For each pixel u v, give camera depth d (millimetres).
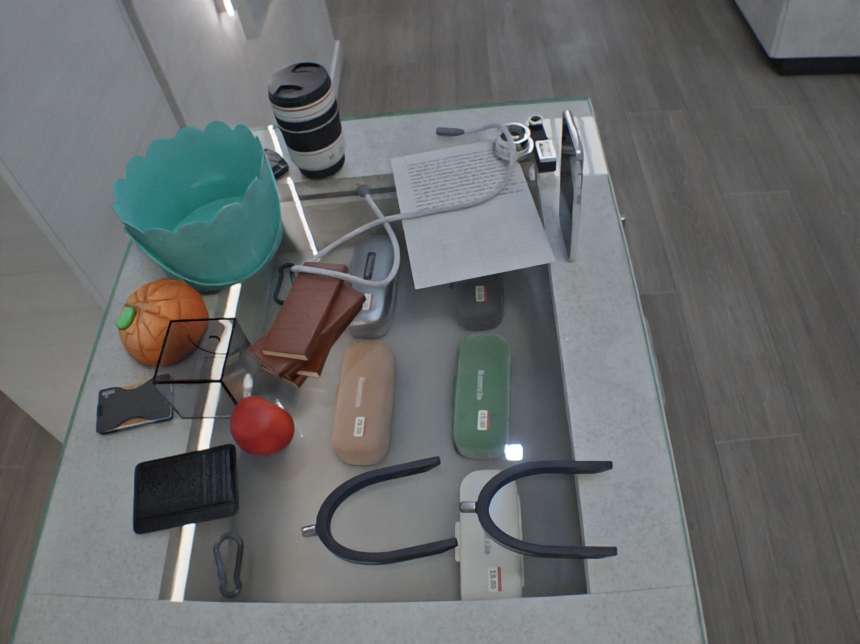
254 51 1685
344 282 789
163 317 743
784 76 2438
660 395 691
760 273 1900
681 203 2096
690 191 2123
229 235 768
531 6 2894
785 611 1355
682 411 1674
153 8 1131
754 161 2176
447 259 822
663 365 1760
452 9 2944
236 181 907
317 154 894
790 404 1646
